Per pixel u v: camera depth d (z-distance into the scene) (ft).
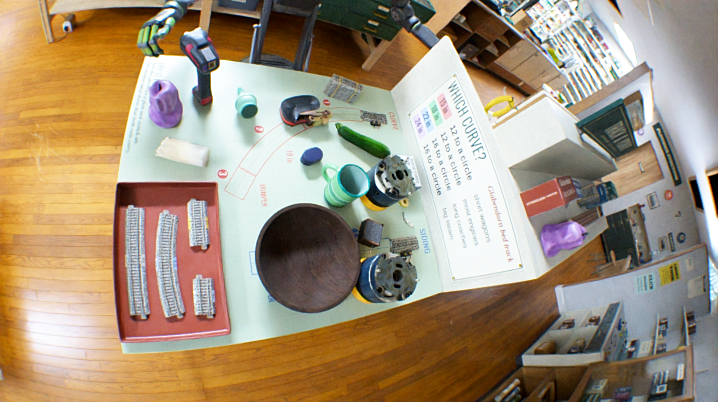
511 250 2.090
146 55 1.562
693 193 8.968
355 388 4.481
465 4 8.579
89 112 3.610
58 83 3.246
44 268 2.464
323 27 7.717
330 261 2.183
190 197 1.841
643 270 6.304
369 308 2.269
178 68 2.111
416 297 2.549
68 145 3.242
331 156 2.635
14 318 1.700
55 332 2.229
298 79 2.776
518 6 14.930
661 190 12.487
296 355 4.243
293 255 2.076
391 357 5.077
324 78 2.972
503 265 2.151
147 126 1.821
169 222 1.679
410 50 9.796
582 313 8.159
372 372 4.765
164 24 1.509
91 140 3.540
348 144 2.795
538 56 12.026
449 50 2.600
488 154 2.290
